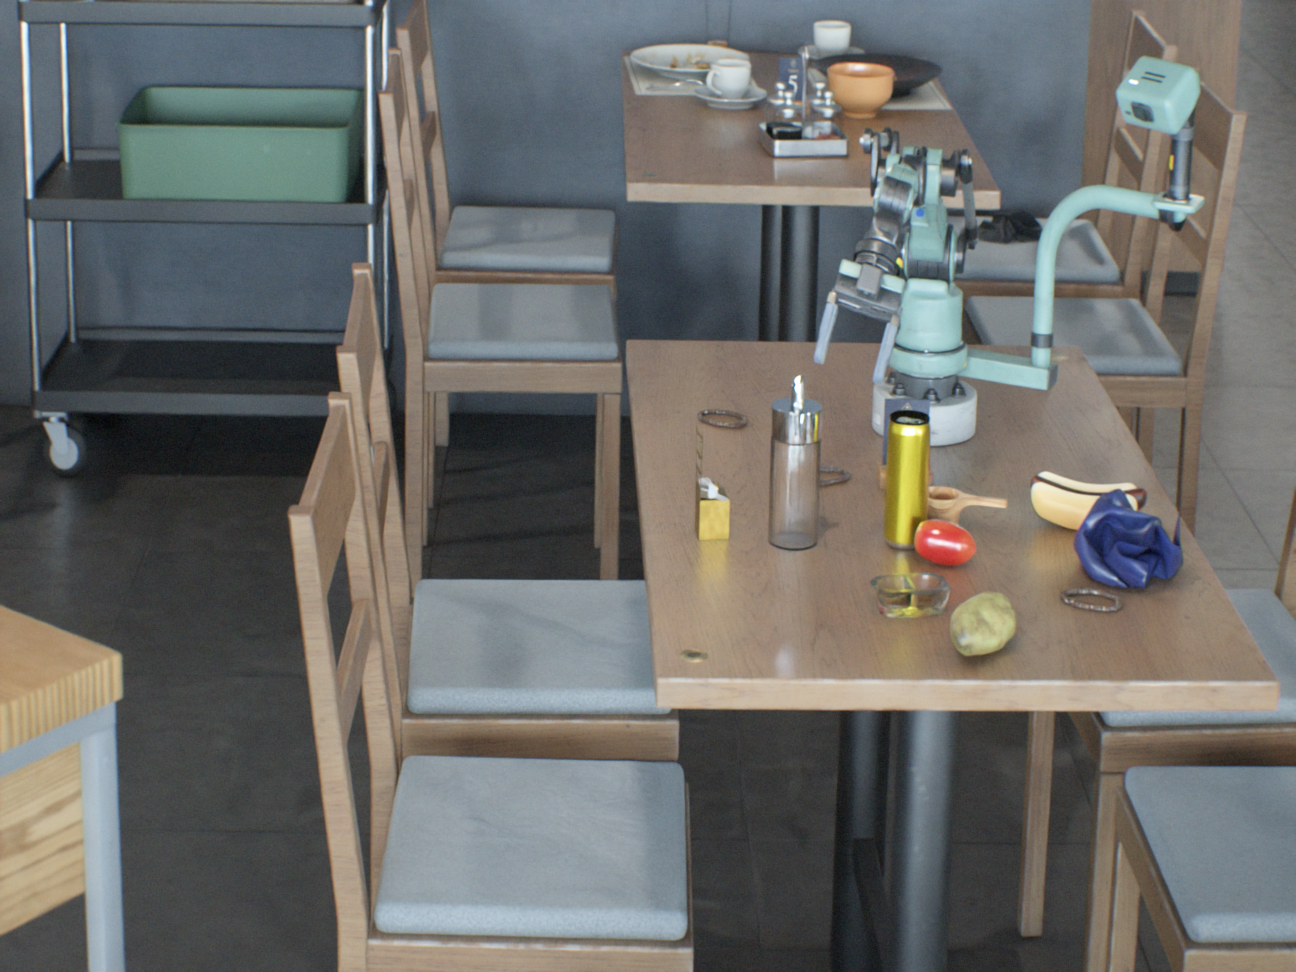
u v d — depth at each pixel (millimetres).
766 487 3509
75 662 2267
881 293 3154
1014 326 5340
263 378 6104
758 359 4015
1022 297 5532
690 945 3137
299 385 6064
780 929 4201
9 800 2258
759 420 3757
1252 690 2973
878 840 3948
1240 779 3487
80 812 2329
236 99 6175
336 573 5509
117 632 5203
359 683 3298
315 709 3060
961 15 6248
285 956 4087
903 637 3066
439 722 3687
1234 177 5082
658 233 6363
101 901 2336
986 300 5505
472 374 5164
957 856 4437
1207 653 3041
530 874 3212
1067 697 2968
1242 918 3154
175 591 5400
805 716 4927
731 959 4044
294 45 6243
